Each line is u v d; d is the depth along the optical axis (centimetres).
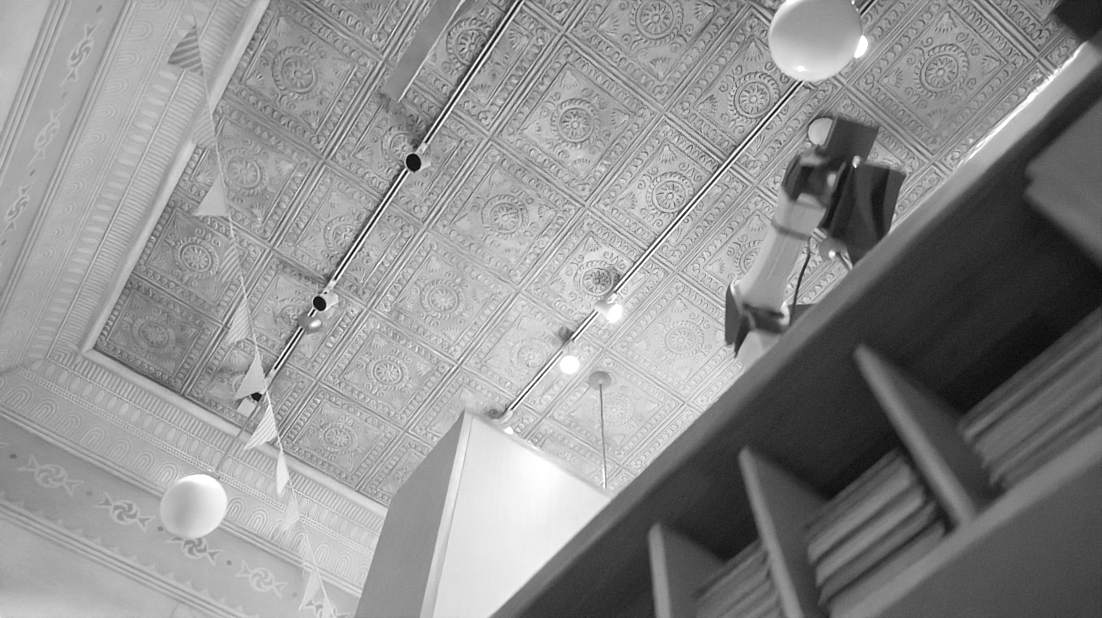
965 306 64.8
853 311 65.4
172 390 446.4
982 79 346.2
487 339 421.8
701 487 75.4
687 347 419.6
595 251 394.0
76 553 385.5
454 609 116.0
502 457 152.3
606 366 427.5
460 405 444.0
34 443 414.2
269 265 404.7
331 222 391.6
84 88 321.9
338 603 459.2
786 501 69.0
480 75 353.4
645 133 363.6
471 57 349.7
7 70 259.5
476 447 149.3
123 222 392.3
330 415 451.0
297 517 315.9
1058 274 63.0
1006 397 52.7
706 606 67.1
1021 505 45.6
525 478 151.9
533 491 150.4
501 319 415.4
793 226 110.6
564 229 388.7
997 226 61.2
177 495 282.7
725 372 426.5
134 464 438.7
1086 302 64.2
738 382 72.8
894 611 49.8
